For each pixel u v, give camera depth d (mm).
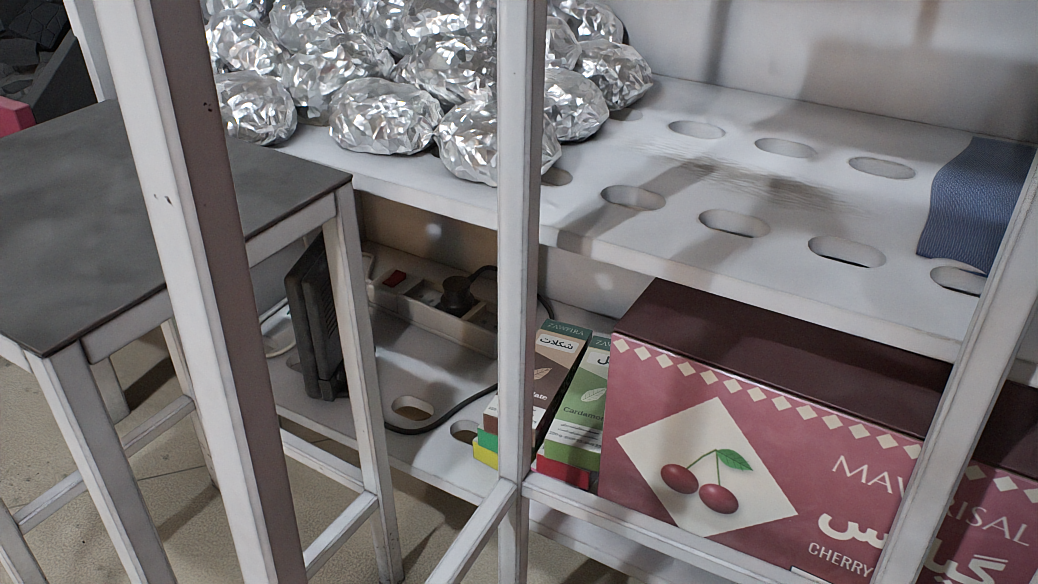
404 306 1006
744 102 764
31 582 777
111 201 556
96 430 464
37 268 486
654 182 626
